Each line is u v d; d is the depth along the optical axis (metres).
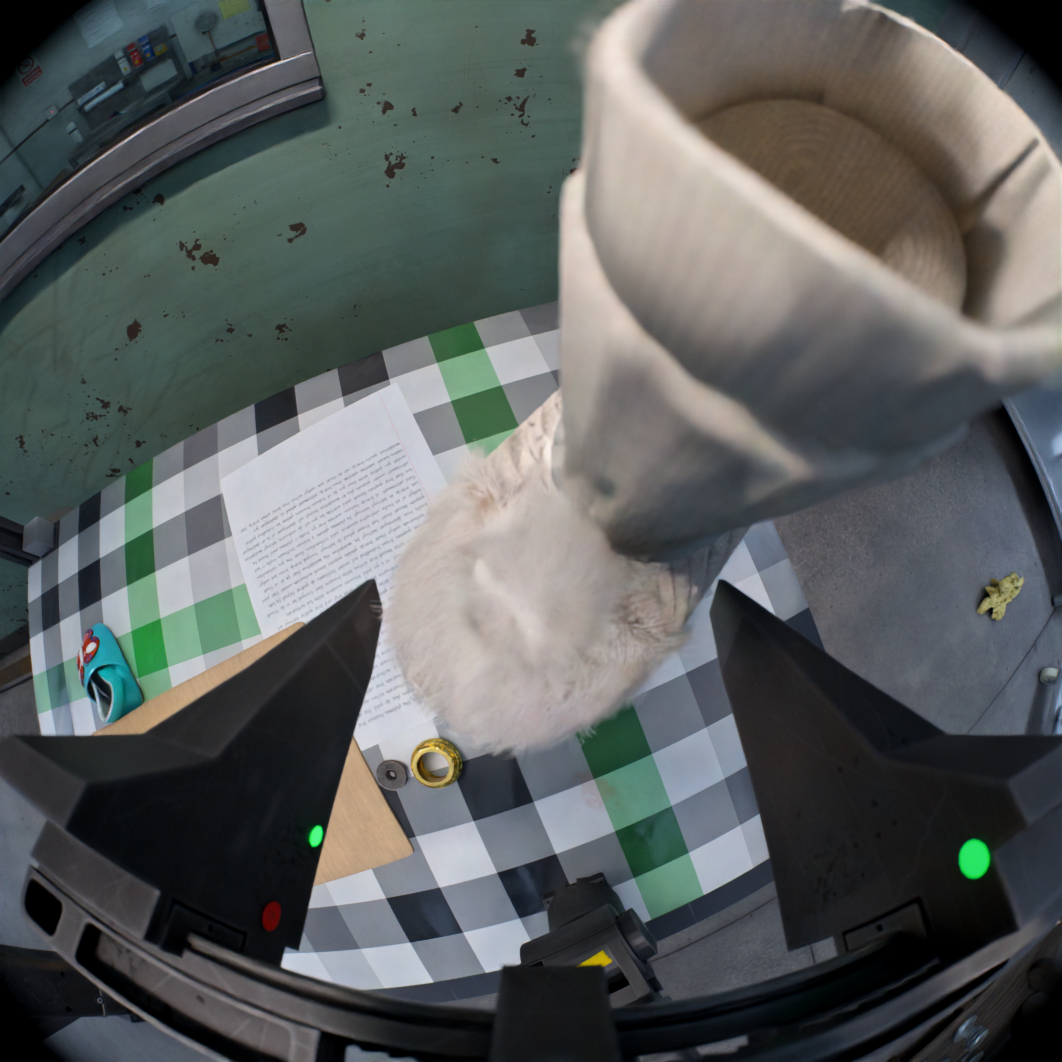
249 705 0.056
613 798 0.312
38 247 0.223
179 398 0.621
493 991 0.256
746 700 0.080
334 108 0.316
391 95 0.328
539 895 0.287
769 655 0.072
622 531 0.059
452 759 0.295
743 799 0.310
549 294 0.788
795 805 0.060
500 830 0.303
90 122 1.023
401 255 0.584
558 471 0.080
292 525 0.369
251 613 0.346
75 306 0.341
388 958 0.261
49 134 0.839
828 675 0.061
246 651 0.331
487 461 0.091
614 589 0.070
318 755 0.071
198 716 0.052
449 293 0.701
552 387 0.412
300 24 0.204
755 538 0.374
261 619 0.344
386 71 0.294
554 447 0.082
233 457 0.388
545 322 0.436
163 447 0.702
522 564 0.064
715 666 0.342
